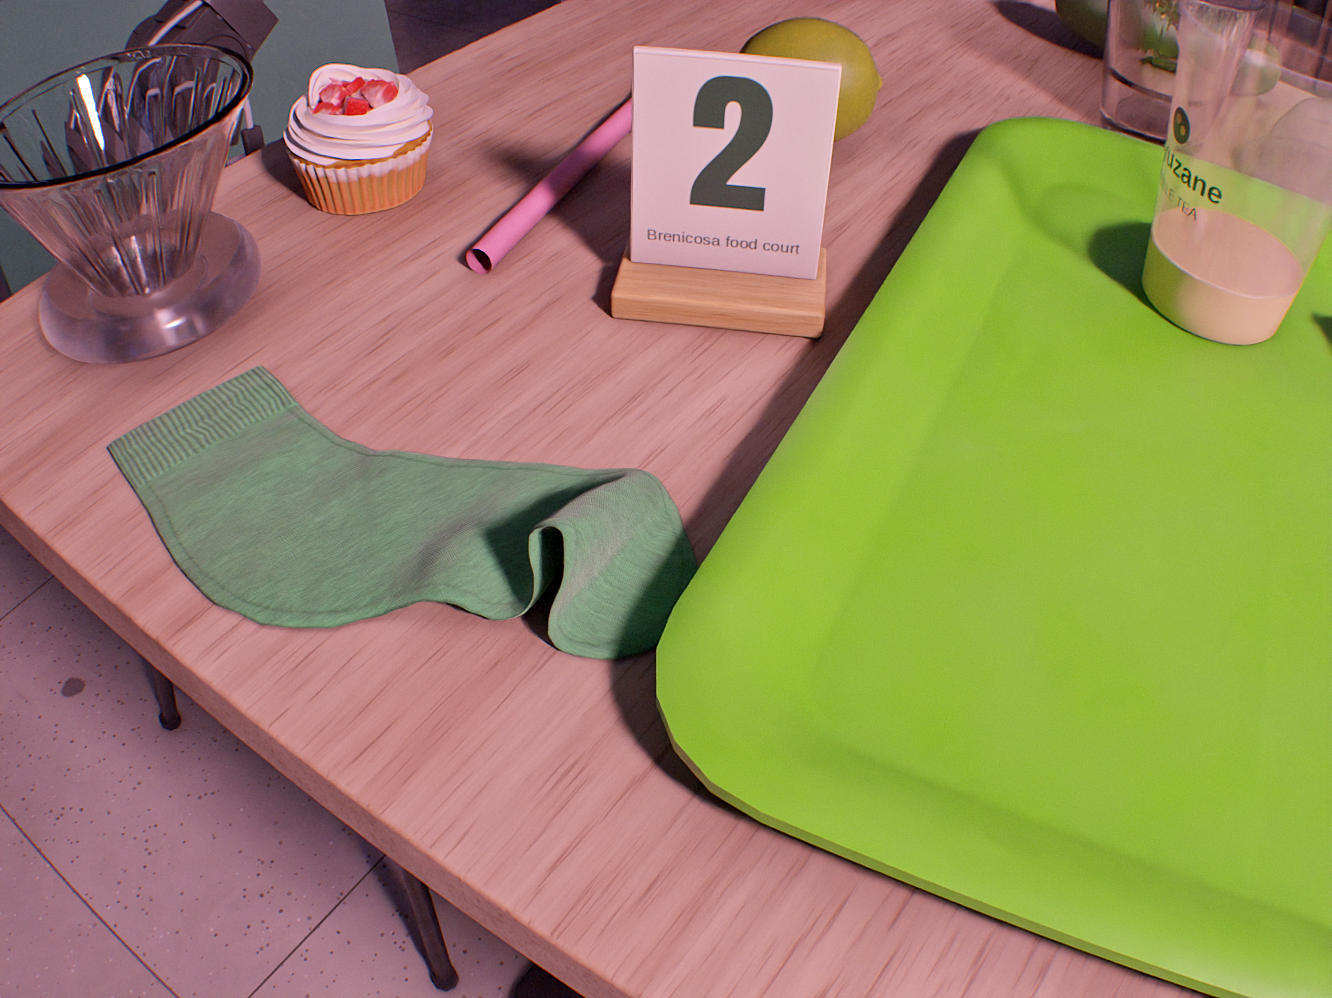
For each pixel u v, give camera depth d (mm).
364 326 418
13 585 1256
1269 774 284
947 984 247
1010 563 338
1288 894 257
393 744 289
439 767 285
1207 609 327
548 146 525
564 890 262
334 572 328
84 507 345
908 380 384
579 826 275
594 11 657
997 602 327
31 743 1098
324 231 467
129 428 373
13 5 639
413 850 273
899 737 293
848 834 254
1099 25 616
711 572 308
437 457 364
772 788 260
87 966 925
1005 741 292
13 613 1225
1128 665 311
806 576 320
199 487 350
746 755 267
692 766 270
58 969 917
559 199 481
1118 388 403
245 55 659
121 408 381
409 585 321
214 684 300
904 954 253
